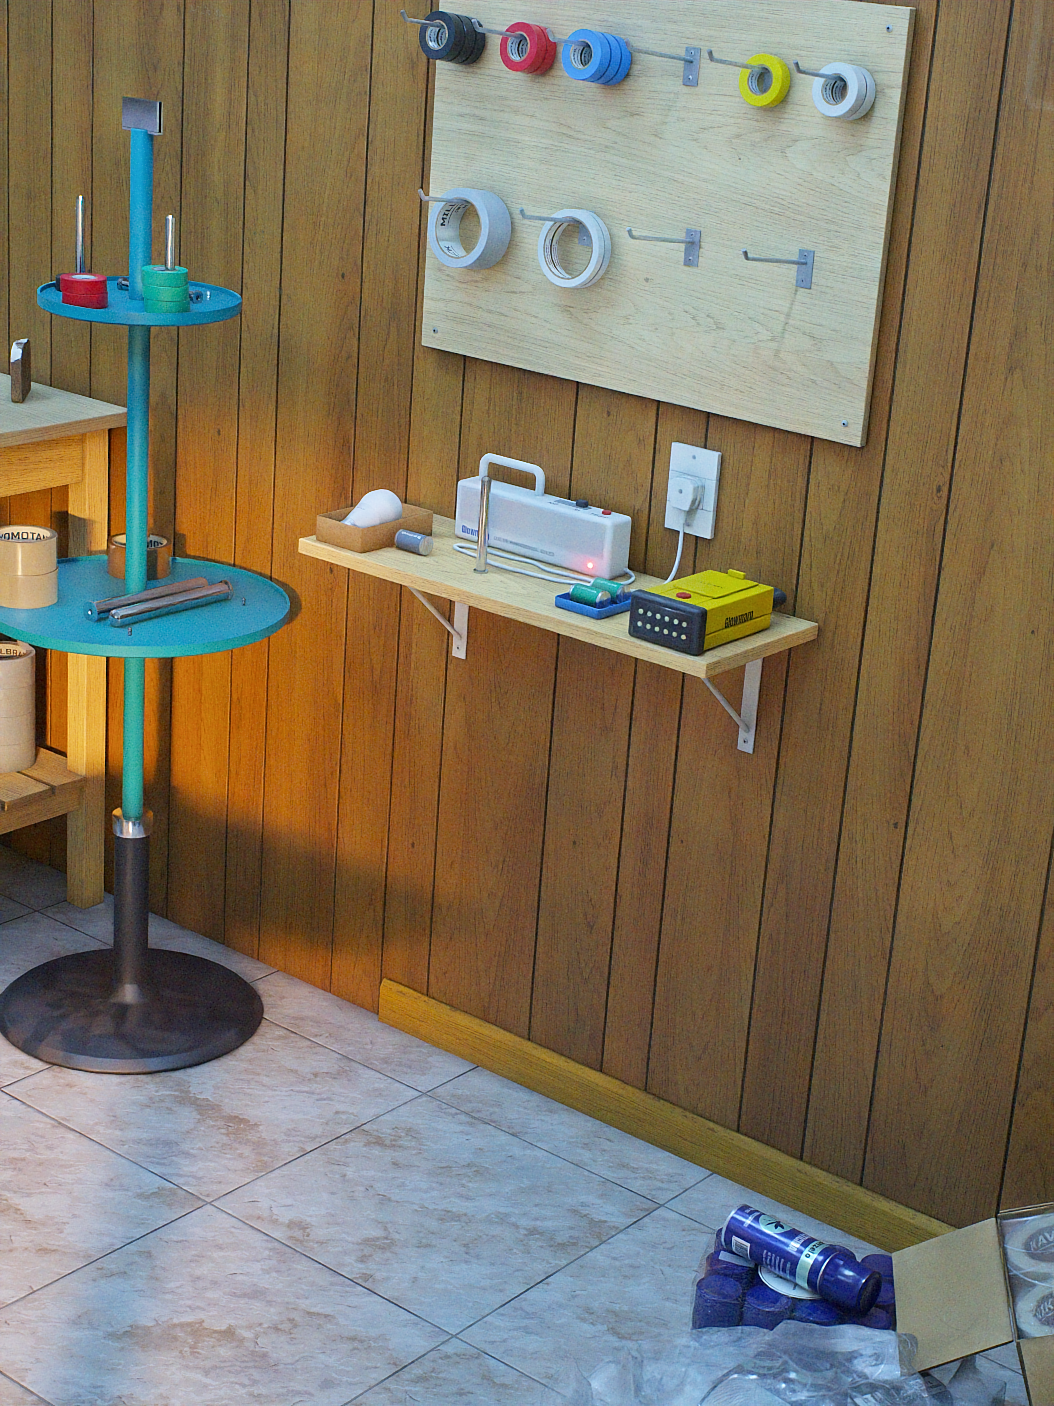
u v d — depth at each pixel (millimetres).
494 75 3217
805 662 3129
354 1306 3035
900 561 3006
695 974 3360
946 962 3093
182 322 3267
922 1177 3190
